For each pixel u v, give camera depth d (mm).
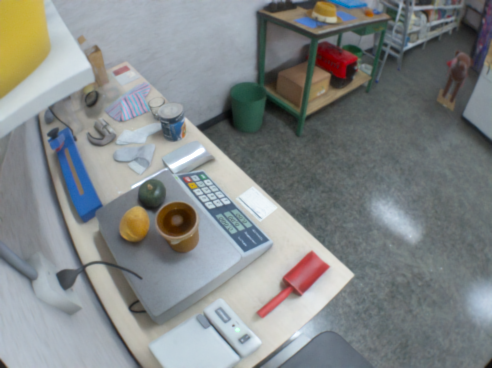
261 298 651
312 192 1914
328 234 1702
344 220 1767
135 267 578
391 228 1714
